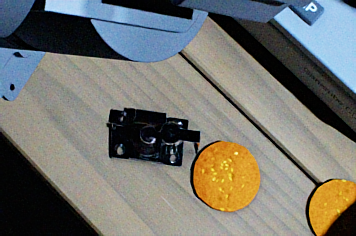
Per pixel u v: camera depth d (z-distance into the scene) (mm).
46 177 611
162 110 633
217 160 619
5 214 1352
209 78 646
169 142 600
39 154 616
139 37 245
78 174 612
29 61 348
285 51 623
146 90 638
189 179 616
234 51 653
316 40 598
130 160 616
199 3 214
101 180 612
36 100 630
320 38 599
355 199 615
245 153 622
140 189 611
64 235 1347
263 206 613
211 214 608
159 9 244
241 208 608
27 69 348
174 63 647
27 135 620
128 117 627
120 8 234
